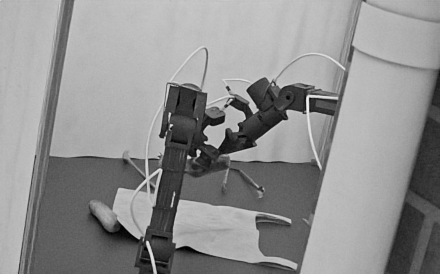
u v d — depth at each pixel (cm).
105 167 313.2
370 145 79.8
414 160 82.1
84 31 303.9
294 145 353.4
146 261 231.5
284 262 268.2
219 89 332.0
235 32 327.7
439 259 83.2
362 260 82.4
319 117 355.2
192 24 319.5
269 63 337.5
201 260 261.9
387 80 78.3
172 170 227.7
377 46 77.9
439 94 84.0
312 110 258.0
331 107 255.3
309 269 84.6
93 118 316.4
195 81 327.9
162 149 330.2
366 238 81.8
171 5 314.3
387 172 80.3
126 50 312.6
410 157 81.0
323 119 356.2
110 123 318.8
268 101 263.7
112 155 322.5
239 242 275.1
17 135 213.9
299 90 258.5
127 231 270.0
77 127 313.6
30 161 204.3
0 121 224.6
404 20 76.6
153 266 224.3
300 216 306.6
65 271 239.7
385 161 80.0
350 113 80.7
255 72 336.6
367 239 81.8
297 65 343.9
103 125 318.4
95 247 256.2
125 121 320.7
